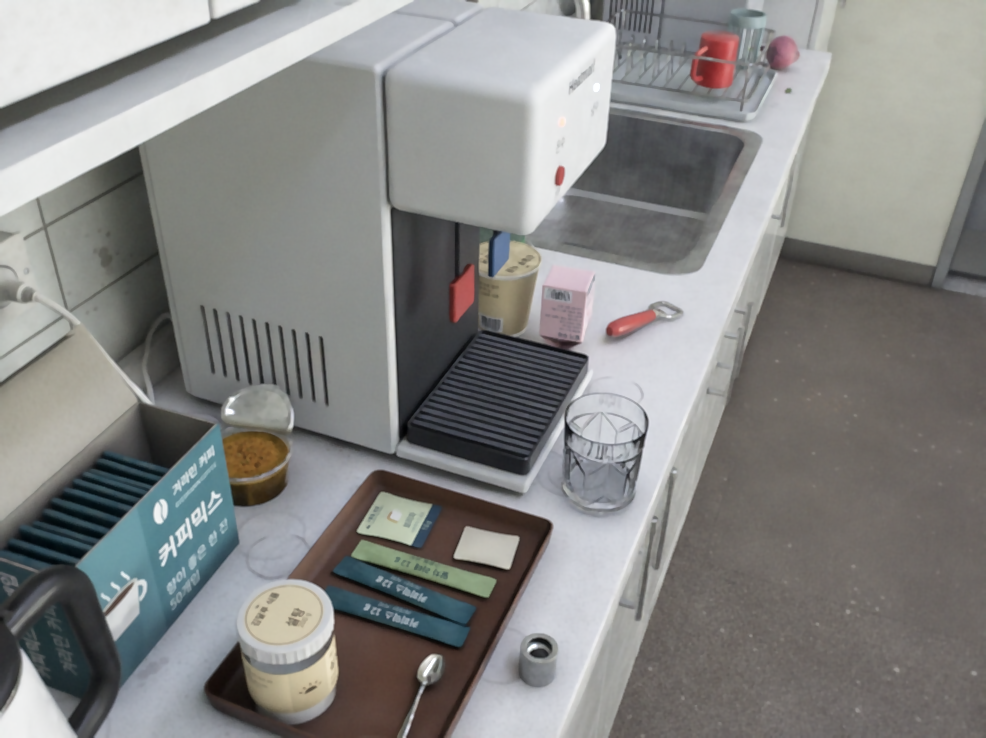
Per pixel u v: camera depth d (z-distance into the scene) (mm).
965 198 2959
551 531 931
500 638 844
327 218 897
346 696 797
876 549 2161
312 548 903
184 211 961
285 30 570
